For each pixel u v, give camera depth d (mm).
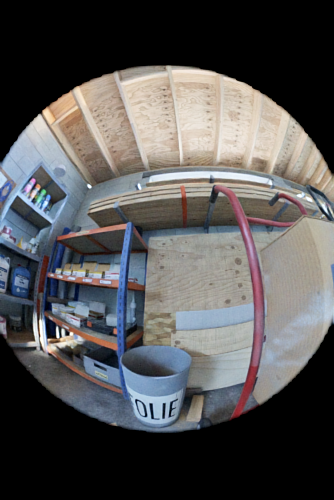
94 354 540
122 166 1781
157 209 912
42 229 937
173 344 569
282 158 1066
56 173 921
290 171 1116
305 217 69
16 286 416
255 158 1352
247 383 92
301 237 79
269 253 153
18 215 591
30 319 578
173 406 173
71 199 1487
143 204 855
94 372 387
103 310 893
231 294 723
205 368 443
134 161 1711
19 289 441
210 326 602
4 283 289
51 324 791
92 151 1361
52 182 800
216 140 1206
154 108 838
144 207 888
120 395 310
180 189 819
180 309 740
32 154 504
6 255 451
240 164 1580
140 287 818
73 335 845
